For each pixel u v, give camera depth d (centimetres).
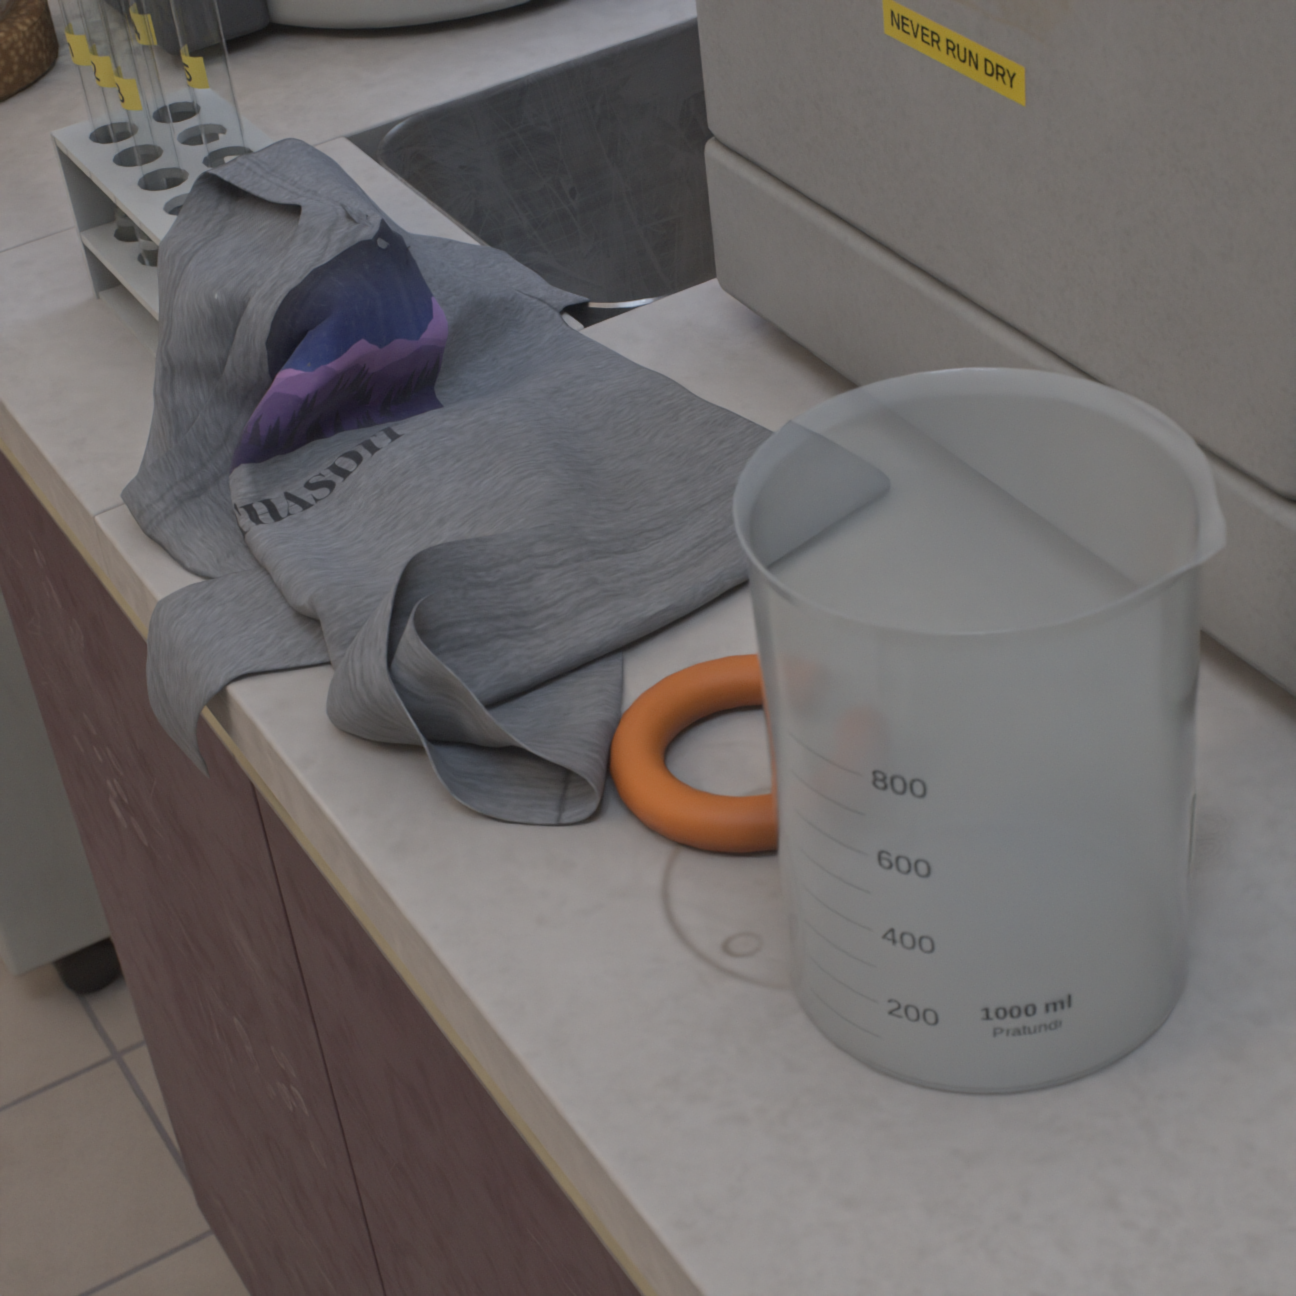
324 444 86.8
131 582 86.6
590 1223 75.9
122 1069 193.8
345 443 86.8
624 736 72.9
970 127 74.4
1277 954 65.4
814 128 82.6
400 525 83.6
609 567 80.5
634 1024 65.8
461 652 76.0
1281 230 63.7
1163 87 65.7
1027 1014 60.7
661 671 77.7
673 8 118.5
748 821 69.6
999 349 77.8
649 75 117.3
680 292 96.7
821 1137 62.0
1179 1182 59.7
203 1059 137.6
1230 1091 61.8
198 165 93.4
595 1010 66.3
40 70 119.3
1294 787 70.4
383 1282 114.4
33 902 190.7
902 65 76.4
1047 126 71.0
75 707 129.2
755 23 83.4
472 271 97.1
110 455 91.5
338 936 93.9
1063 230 72.3
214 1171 151.8
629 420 89.0
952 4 72.8
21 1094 192.6
